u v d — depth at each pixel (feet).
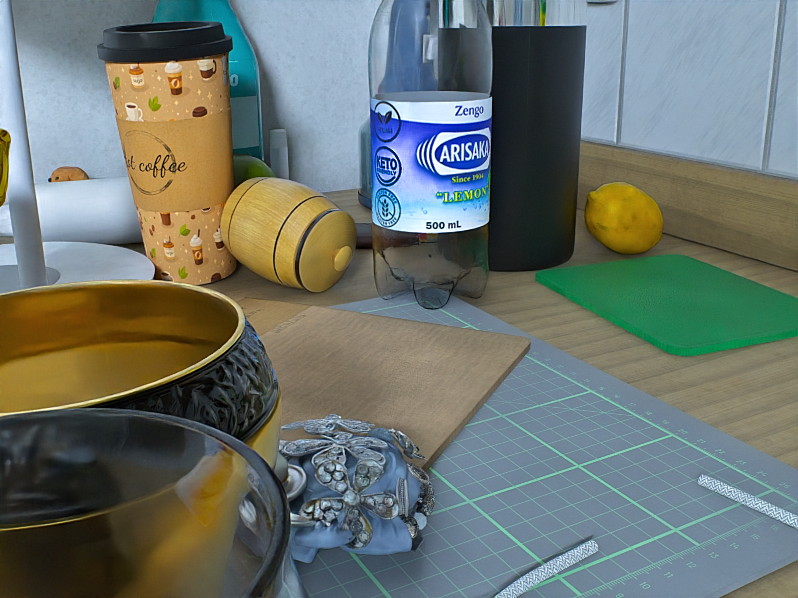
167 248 1.784
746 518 0.946
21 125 1.412
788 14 1.833
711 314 1.583
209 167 1.733
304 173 2.733
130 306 0.677
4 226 2.033
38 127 2.311
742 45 1.952
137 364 0.703
